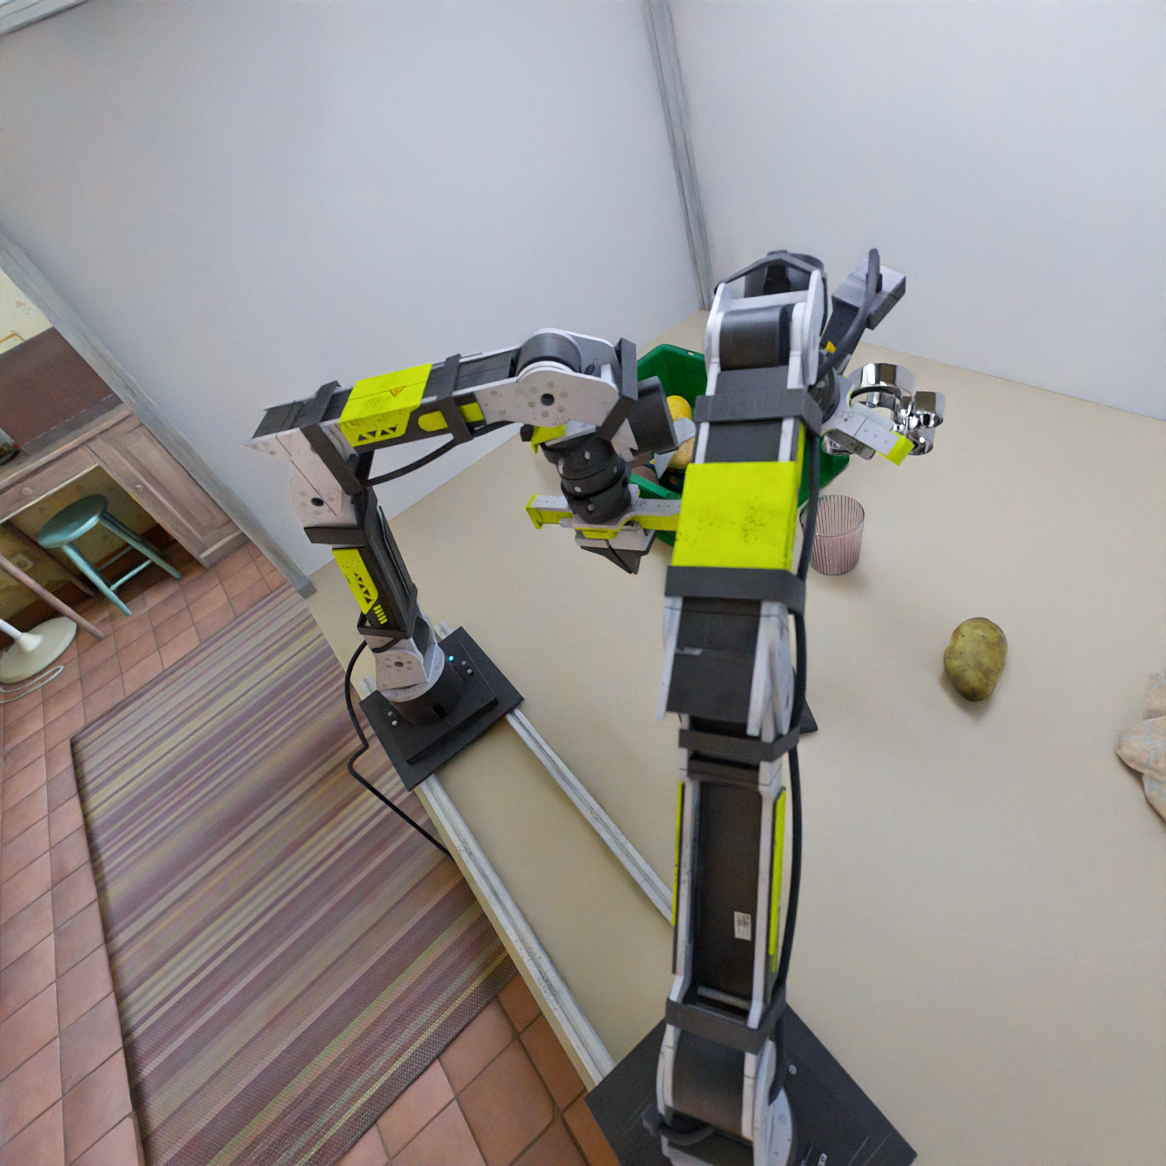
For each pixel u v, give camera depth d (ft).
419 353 3.921
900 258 3.535
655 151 4.181
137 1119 5.084
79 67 2.617
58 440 8.508
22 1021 5.934
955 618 2.653
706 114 3.965
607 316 4.546
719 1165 1.469
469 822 2.696
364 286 3.579
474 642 3.243
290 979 5.437
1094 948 1.852
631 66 3.848
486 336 4.111
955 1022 1.836
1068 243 2.864
